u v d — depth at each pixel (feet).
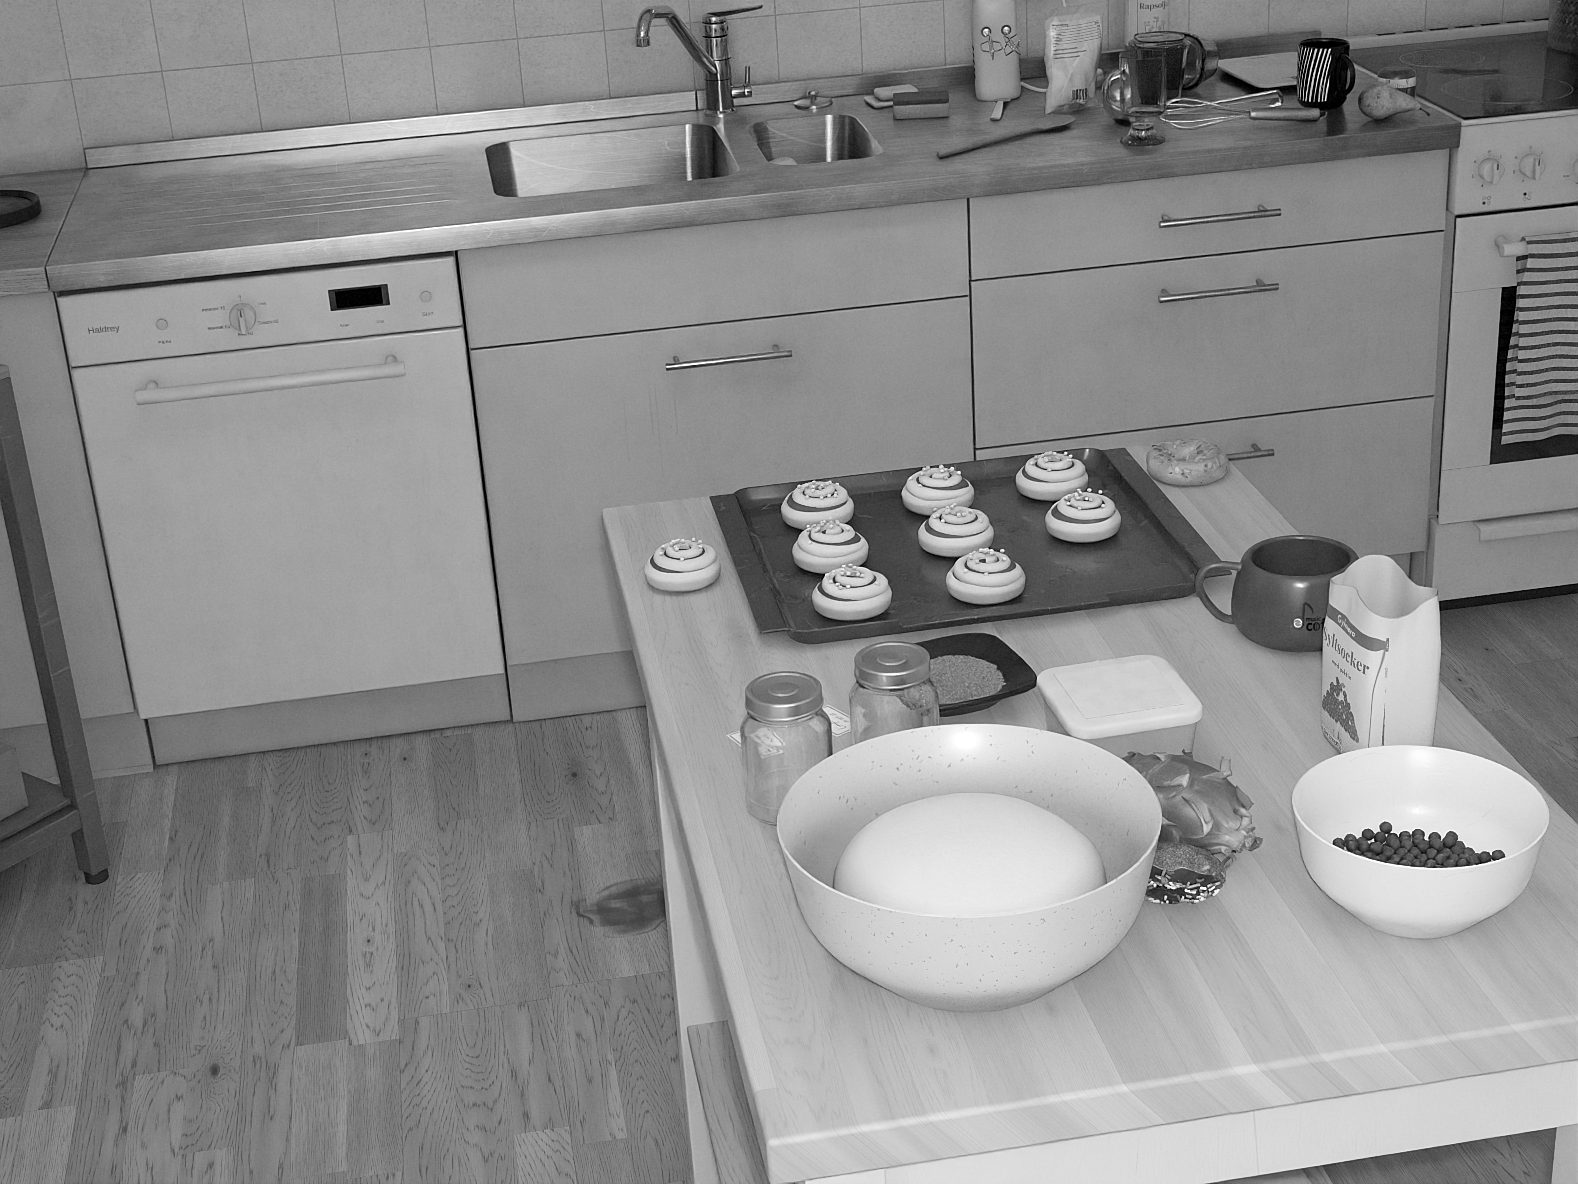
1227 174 12.326
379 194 12.250
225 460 11.961
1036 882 5.309
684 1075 9.034
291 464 12.028
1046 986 5.232
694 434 12.409
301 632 12.407
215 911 11.521
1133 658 6.551
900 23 13.619
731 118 13.349
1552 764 12.071
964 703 6.616
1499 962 5.464
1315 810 5.791
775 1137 5.031
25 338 11.614
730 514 8.027
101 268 11.415
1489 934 5.571
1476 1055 5.248
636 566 7.836
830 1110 5.103
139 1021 10.692
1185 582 7.444
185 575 12.172
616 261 11.961
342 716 12.997
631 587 7.683
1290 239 12.533
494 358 12.058
